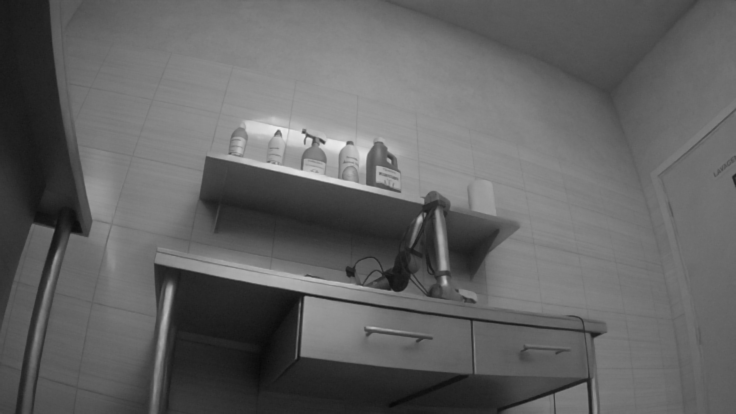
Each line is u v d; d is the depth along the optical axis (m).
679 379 2.247
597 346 2.140
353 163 1.871
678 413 2.131
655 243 2.694
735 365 1.898
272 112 2.126
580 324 1.375
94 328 1.448
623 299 2.353
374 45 2.587
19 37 0.519
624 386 2.085
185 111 1.975
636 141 3.021
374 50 2.565
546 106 2.900
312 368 1.189
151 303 1.565
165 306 1.033
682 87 2.618
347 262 1.905
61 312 1.424
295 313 1.170
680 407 2.156
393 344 1.156
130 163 1.776
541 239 2.327
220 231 1.783
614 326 2.240
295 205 1.832
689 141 2.522
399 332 1.127
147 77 1.989
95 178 1.693
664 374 2.222
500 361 1.231
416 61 2.641
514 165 2.509
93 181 1.684
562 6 2.750
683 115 2.600
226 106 2.058
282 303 1.278
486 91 2.735
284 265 1.809
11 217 0.674
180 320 1.456
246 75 2.179
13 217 0.683
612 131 3.091
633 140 3.052
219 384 1.521
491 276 2.112
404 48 2.663
